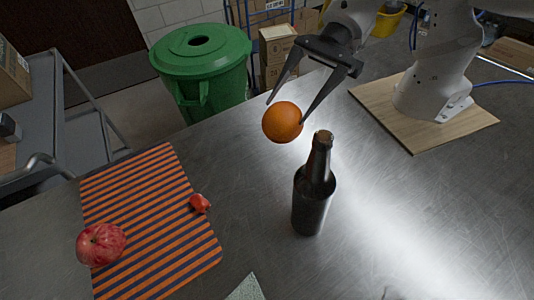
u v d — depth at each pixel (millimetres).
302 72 2394
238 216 543
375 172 593
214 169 629
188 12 2369
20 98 904
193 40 1667
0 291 474
